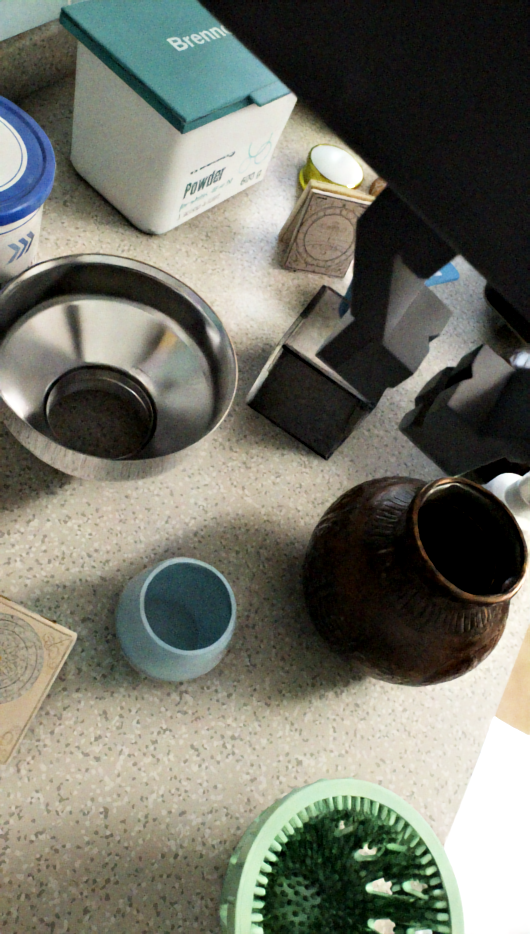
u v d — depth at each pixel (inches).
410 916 12.78
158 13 19.32
